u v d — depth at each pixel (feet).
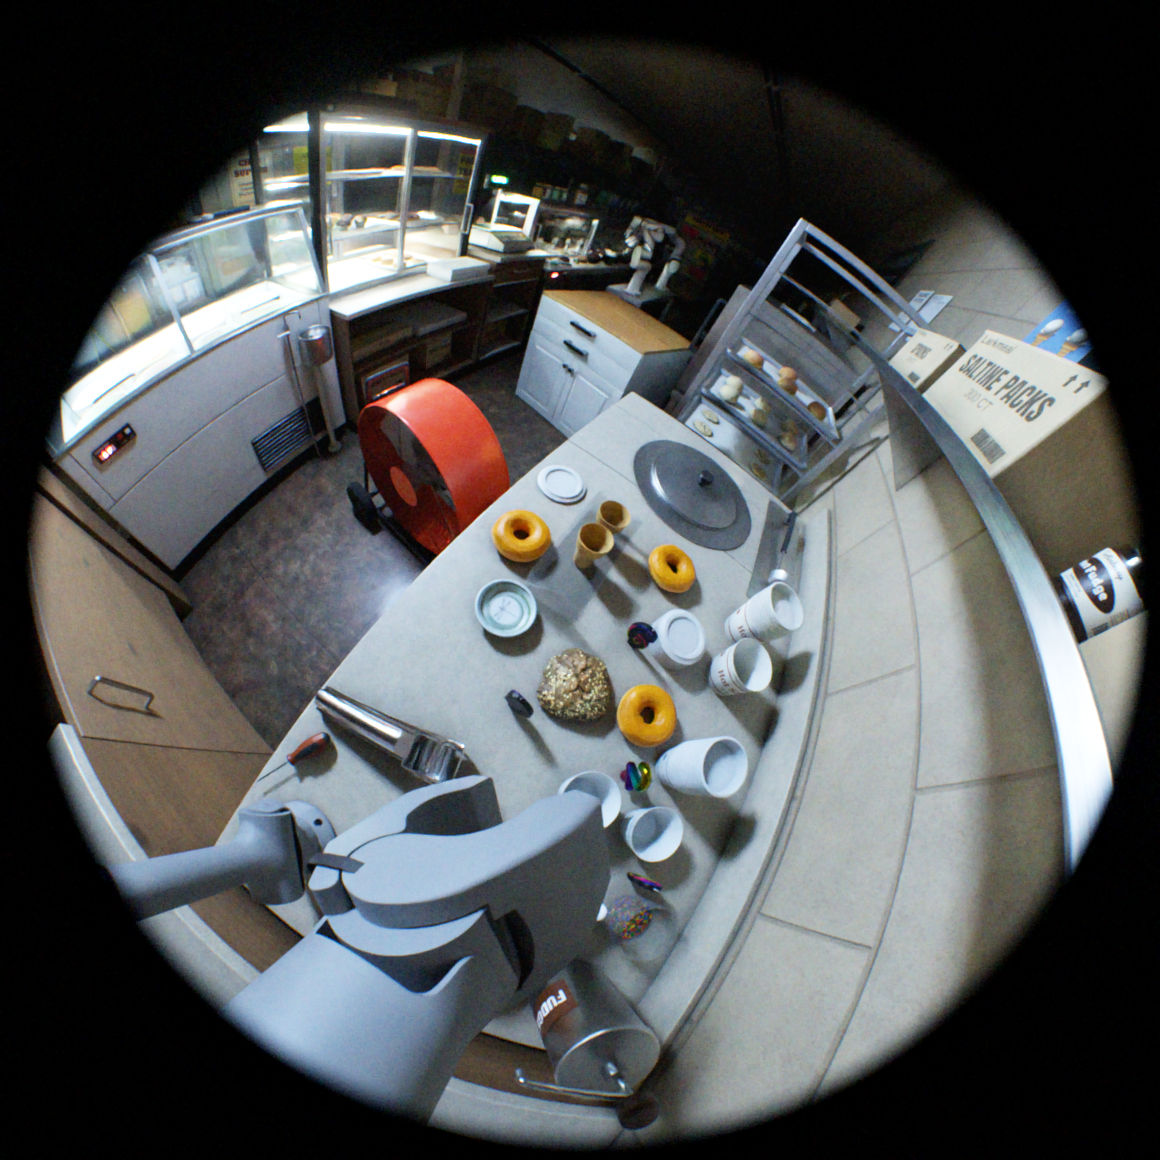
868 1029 0.313
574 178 11.201
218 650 3.117
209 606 3.253
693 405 4.132
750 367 2.849
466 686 1.586
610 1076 0.433
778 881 1.161
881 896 0.685
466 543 1.907
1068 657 0.183
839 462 3.272
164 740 1.068
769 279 1.992
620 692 1.826
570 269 6.418
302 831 0.896
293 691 3.416
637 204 15.387
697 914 1.322
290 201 1.681
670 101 5.037
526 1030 0.815
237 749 1.888
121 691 0.908
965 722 0.821
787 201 10.990
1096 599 0.257
